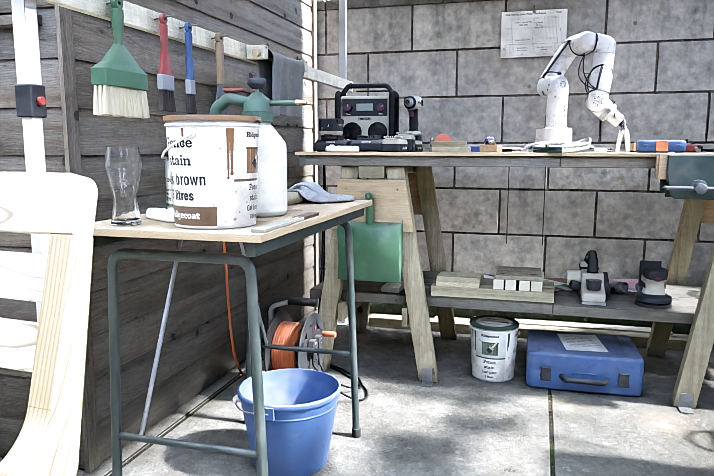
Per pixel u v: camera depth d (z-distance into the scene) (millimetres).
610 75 2463
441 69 3129
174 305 2087
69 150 1571
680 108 2870
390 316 3152
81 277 906
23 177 933
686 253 2610
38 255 917
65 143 1569
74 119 1583
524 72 3027
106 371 1760
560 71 2599
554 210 3078
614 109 2503
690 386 2150
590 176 3013
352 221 2365
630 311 2215
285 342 2179
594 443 1904
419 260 2363
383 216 2342
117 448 1369
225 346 2445
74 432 909
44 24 1563
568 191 3050
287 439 1654
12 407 1760
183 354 2145
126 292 1832
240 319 2553
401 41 3162
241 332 2566
